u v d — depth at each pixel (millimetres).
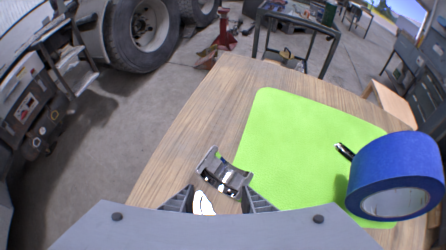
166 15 1486
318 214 65
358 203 111
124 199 952
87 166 1073
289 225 63
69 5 919
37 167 1012
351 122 205
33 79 544
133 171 1071
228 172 153
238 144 192
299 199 151
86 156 1124
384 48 2910
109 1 859
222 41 1929
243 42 2053
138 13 1353
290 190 157
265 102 225
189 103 229
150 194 159
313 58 1896
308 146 185
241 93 238
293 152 181
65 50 2826
